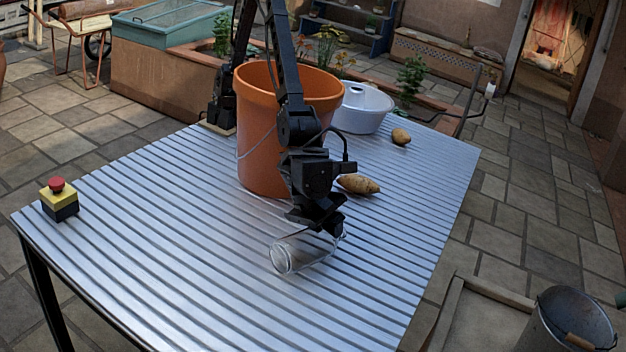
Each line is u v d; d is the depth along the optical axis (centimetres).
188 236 87.0
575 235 264.2
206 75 272.7
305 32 596.0
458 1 531.1
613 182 350.9
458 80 533.6
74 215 85.1
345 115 140.2
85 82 313.0
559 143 429.7
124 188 96.0
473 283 126.9
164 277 75.6
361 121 141.1
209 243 86.5
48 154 230.0
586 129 509.3
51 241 75.7
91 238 79.3
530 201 294.9
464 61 520.4
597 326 91.7
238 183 107.6
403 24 579.4
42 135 246.8
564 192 321.4
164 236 85.9
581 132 495.2
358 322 75.6
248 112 93.9
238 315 73.2
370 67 514.5
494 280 210.0
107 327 142.5
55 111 277.9
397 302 81.7
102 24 309.9
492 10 514.3
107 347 134.9
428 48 535.9
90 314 145.1
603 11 456.8
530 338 90.9
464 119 244.6
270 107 89.1
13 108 269.7
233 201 100.7
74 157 233.5
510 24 510.2
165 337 64.6
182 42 293.4
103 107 296.6
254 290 78.2
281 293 79.7
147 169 106.1
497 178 317.0
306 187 75.4
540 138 428.6
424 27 567.4
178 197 98.8
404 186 122.0
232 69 119.1
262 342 67.9
